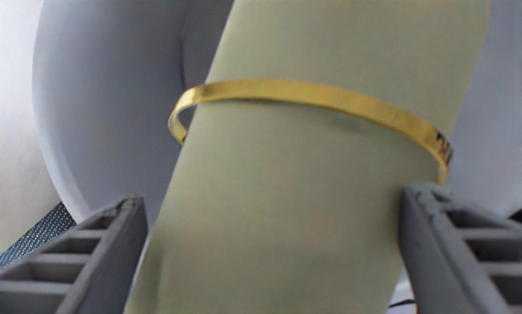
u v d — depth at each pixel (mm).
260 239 94
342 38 93
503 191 241
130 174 414
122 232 102
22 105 955
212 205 98
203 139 103
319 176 93
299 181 93
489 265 68
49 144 337
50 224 1844
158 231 107
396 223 97
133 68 430
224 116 101
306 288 93
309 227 93
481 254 75
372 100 87
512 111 253
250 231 94
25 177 1008
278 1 99
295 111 94
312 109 94
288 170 94
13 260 2036
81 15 313
